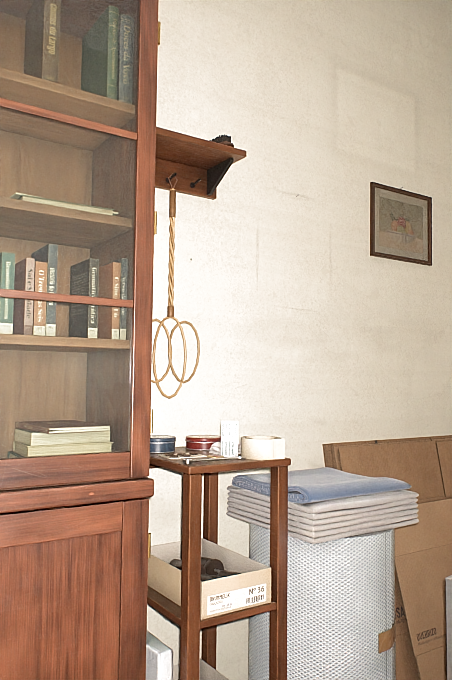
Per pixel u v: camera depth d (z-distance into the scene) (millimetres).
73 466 1187
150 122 1320
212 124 1834
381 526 1579
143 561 1259
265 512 1595
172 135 1556
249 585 1410
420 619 1921
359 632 1496
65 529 1172
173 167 1729
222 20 1875
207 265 1799
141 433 1271
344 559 1499
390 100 2299
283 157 1986
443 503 2153
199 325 1773
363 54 2227
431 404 2344
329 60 2127
